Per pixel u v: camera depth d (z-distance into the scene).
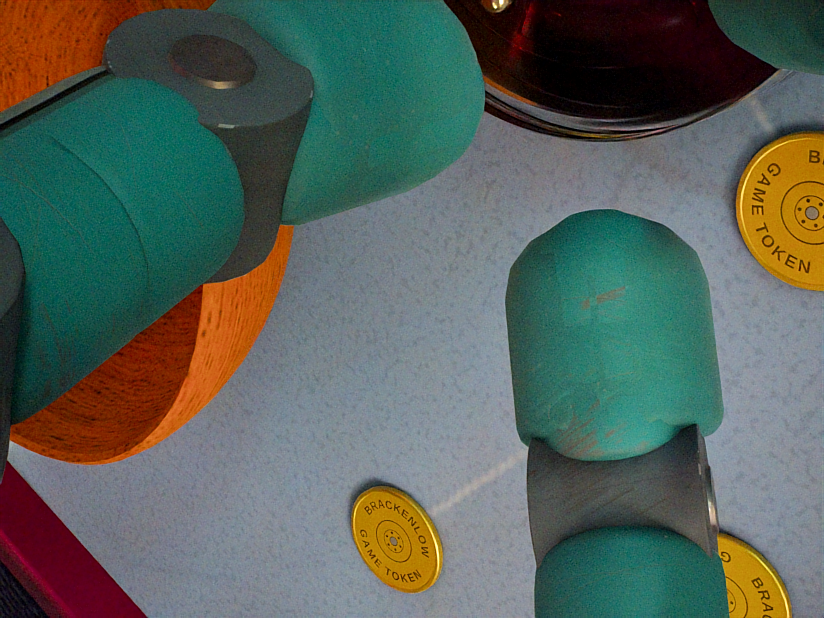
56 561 0.485
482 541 0.264
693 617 0.113
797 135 0.193
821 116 0.192
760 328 0.209
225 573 0.327
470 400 0.255
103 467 0.348
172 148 0.090
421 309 0.256
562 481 0.120
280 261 0.229
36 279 0.079
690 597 0.113
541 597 0.119
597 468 0.120
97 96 0.092
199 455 0.319
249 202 0.100
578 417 0.121
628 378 0.120
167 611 0.350
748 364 0.212
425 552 0.274
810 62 0.102
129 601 0.483
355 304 0.267
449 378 0.256
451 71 0.111
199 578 0.335
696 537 0.117
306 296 0.276
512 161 0.230
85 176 0.085
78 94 0.092
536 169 0.227
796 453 0.211
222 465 0.314
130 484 0.342
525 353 0.126
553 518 0.120
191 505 0.327
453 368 0.255
